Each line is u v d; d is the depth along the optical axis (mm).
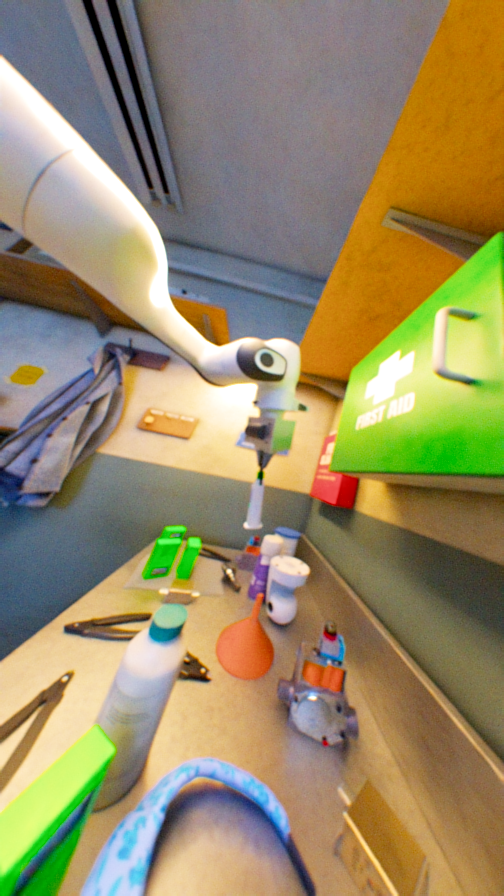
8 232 709
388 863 153
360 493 525
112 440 798
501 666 196
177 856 151
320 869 158
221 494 792
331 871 158
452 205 302
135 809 160
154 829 145
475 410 173
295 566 456
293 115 675
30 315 904
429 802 195
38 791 123
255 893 144
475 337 199
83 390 695
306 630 407
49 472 619
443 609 259
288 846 163
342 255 396
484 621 219
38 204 155
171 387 892
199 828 165
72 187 154
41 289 806
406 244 359
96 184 161
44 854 118
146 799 163
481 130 239
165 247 1123
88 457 769
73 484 737
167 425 824
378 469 271
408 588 312
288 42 564
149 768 190
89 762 138
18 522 684
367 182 788
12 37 638
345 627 380
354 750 234
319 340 644
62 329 905
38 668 252
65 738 199
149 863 147
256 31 558
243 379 346
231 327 1025
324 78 603
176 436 834
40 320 904
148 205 1006
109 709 183
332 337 619
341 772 214
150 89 649
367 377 414
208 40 583
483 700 199
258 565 490
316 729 237
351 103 634
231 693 267
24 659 258
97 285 221
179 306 747
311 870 156
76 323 922
